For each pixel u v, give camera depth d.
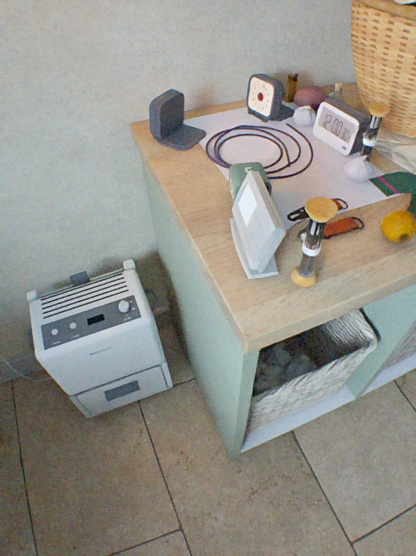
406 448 1.180
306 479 1.140
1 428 1.259
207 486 1.138
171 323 1.516
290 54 0.861
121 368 1.073
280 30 0.804
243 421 0.866
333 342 1.160
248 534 1.044
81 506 1.100
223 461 1.187
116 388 1.145
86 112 0.787
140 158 0.930
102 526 1.063
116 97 0.788
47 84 0.708
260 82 0.786
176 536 1.045
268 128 0.802
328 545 1.011
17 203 0.881
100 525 1.064
